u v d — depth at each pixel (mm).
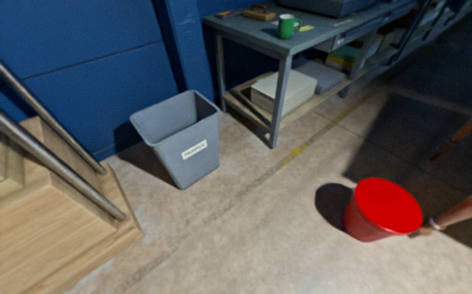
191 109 1274
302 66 1873
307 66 1869
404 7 1521
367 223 893
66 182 786
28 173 699
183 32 1156
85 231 876
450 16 3202
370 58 2118
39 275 850
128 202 1225
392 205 894
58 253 849
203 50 1307
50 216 727
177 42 1173
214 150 1241
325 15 1231
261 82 1540
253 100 1590
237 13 1292
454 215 816
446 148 1290
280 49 936
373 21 1305
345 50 1912
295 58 2167
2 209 610
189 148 1066
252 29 1093
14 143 751
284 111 1445
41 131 859
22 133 569
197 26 1190
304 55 2225
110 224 966
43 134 856
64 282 905
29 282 837
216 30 1322
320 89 1629
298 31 1046
